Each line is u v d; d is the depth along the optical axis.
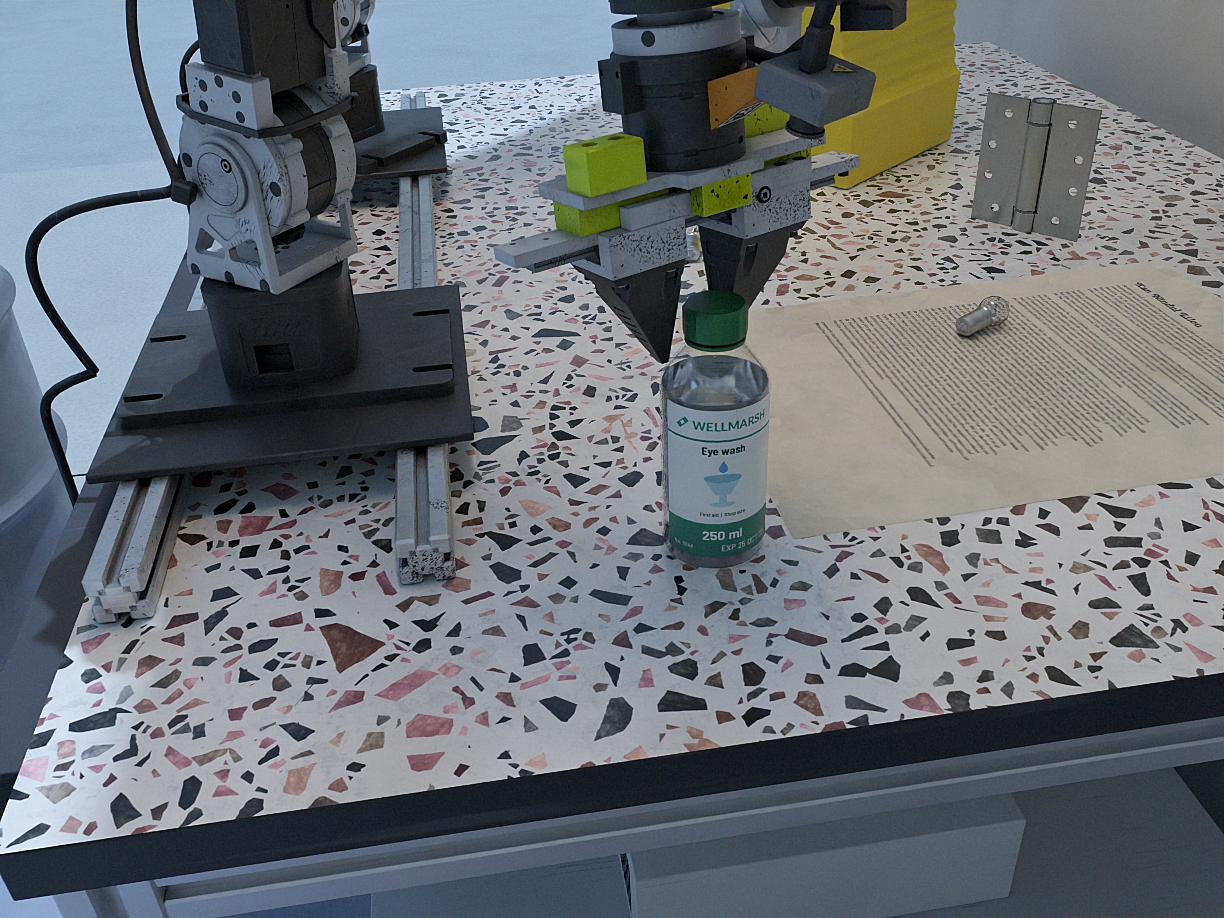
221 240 0.683
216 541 0.662
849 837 1.068
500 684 0.552
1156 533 0.632
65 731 0.537
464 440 0.686
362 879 0.536
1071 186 0.969
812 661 0.557
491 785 0.502
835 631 0.574
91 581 0.587
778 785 0.547
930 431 0.732
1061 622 0.573
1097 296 0.893
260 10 0.598
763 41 1.104
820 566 0.619
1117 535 0.632
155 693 0.556
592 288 0.946
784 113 0.563
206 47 0.613
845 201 1.095
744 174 0.518
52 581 0.641
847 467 0.701
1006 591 0.595
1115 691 0.534
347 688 0.554
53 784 0.509
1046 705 0.532
